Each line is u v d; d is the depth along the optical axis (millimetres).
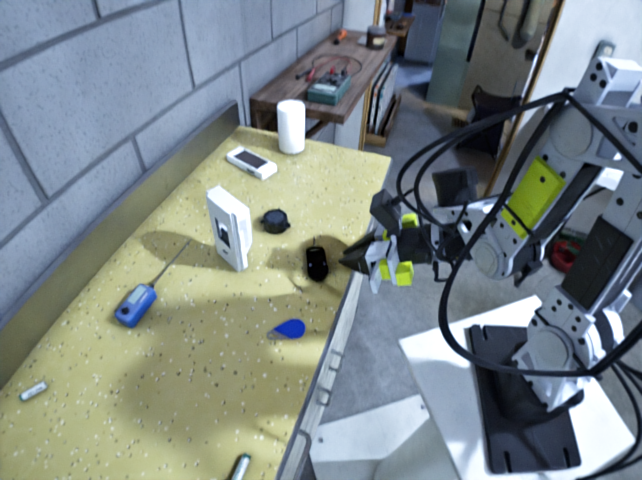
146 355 469
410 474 715
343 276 587
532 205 322
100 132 519
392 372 1336
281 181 761
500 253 380
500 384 424
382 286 1630
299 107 769
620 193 237
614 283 267
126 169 602
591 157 248
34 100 389
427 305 1564
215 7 696
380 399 1259
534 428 391
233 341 494
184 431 401
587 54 1319
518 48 2514
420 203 377
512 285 1657
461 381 449
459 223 436
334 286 571
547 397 343
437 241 483
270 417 422
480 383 438
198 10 648
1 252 396
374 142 2484
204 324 511
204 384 447
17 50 342
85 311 510
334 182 766
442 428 405
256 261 601
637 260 263
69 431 381
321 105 944
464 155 2479
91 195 537
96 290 539
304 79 1075
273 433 408
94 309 514
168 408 419
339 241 642
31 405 395
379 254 490
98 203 557
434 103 3089
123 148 580
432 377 453
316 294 559
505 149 1826
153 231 640
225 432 405
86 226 542
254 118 1007
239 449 392
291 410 430
